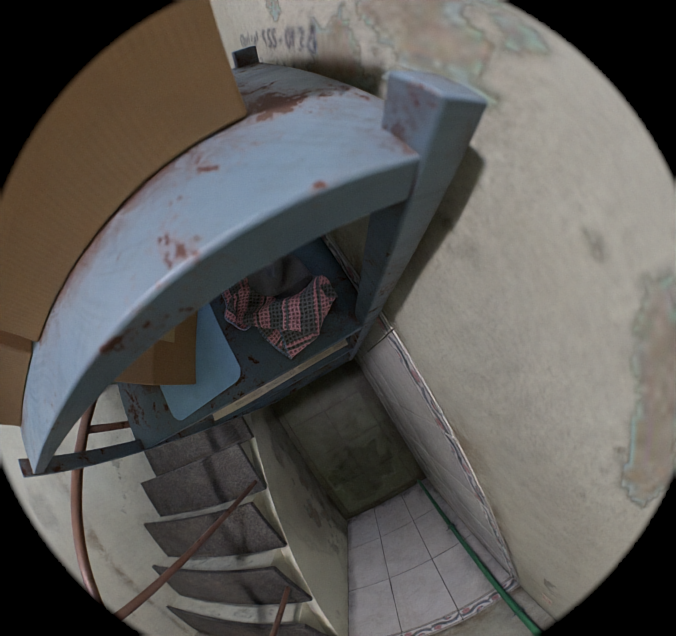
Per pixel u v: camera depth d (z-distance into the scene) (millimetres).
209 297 80
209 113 62
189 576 400
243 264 76
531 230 77
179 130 60
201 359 379
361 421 1560
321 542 854
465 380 230
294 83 89
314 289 360
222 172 66
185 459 1020
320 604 410
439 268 177
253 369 377
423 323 267
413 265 216
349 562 855
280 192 62
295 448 1499
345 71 95
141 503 702
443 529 812
